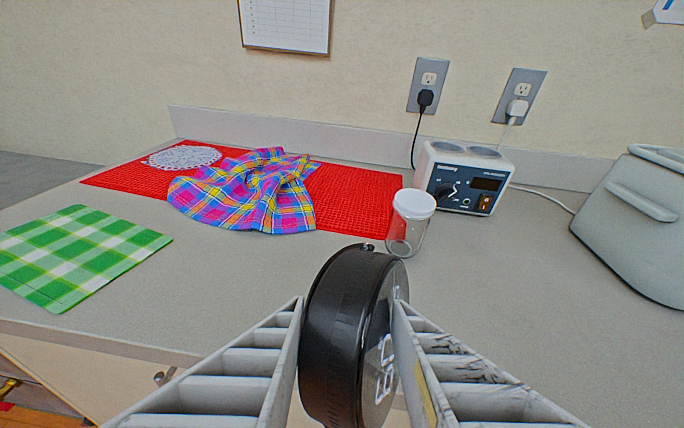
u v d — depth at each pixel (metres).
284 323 0.092
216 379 0.062
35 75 0.759
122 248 0.373
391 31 0.587
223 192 0.488
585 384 0.273
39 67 0.744
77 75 0.742
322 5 0.564
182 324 0.288
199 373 0.065
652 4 0.507
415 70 0.618
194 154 0.676
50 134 0.868
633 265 0.395
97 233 0.395
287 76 0.669
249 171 0.567
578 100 0.613
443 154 0.489
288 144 0.752
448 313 0.333
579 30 0.543
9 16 0.678
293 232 0.440
